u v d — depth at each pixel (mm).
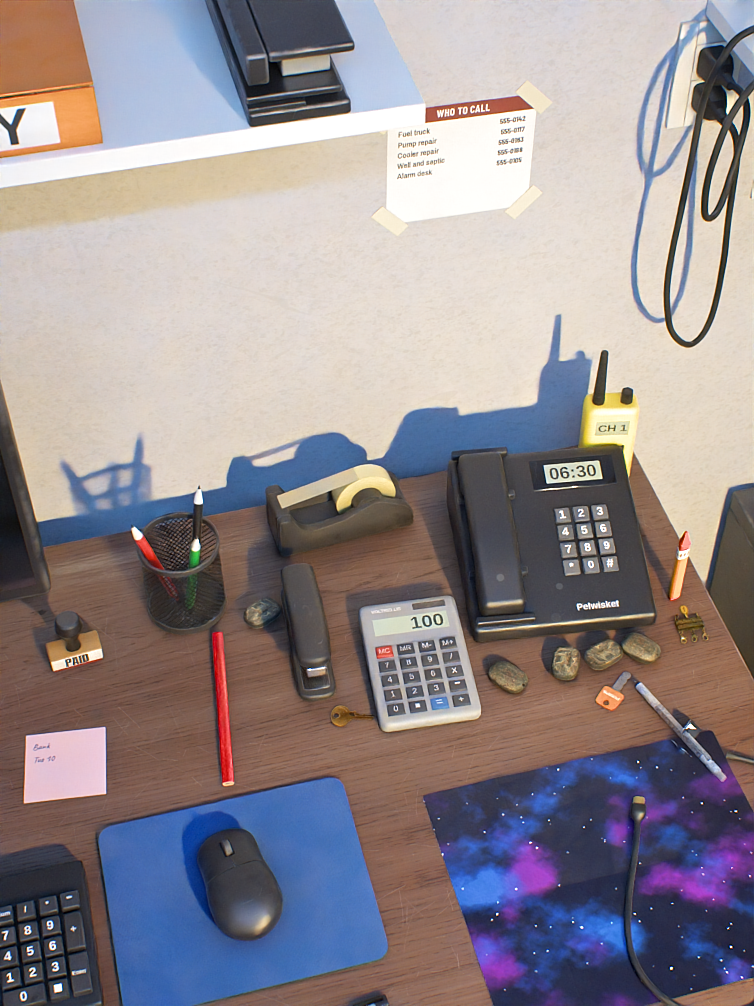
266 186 1470
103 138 1074
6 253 1448
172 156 1081
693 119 1538
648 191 1598
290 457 1740
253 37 1064
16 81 1037
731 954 1312
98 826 1402
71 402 1599
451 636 1531
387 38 1166
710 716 1484
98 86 1121
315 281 1568
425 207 1536
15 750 1459
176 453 1690
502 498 1562
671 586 1571
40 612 1576
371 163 1483
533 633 1545
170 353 1587
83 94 1039
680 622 1558
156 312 1544
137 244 1479
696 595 1589
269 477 1755
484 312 1659
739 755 1446
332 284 1577
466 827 1399
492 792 1424
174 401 1635
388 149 1476
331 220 1519
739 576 1999
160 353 1583
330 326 1617
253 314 1578
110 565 1620
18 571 1394
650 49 1472
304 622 1491
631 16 1441
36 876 1343
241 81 1085
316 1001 1285
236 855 1337
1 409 1256
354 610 1577
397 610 1552
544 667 1526
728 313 1758
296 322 1601
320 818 1402
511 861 1374
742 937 1323
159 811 1413
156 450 1679
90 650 1517
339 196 1501
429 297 1623
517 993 1288
